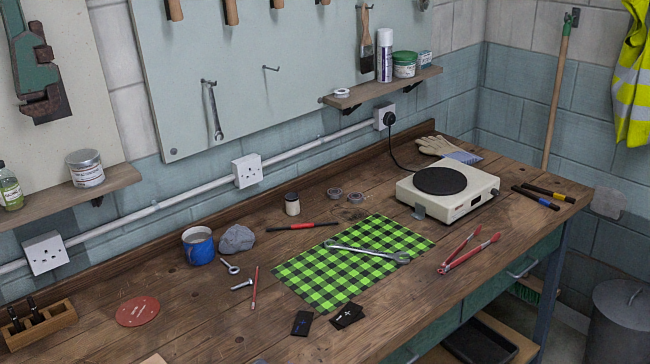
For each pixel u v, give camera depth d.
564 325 2.447
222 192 1.648
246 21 1.471
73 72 1.224
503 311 2.545
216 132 1.478
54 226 1.340
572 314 2.405
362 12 1.679
